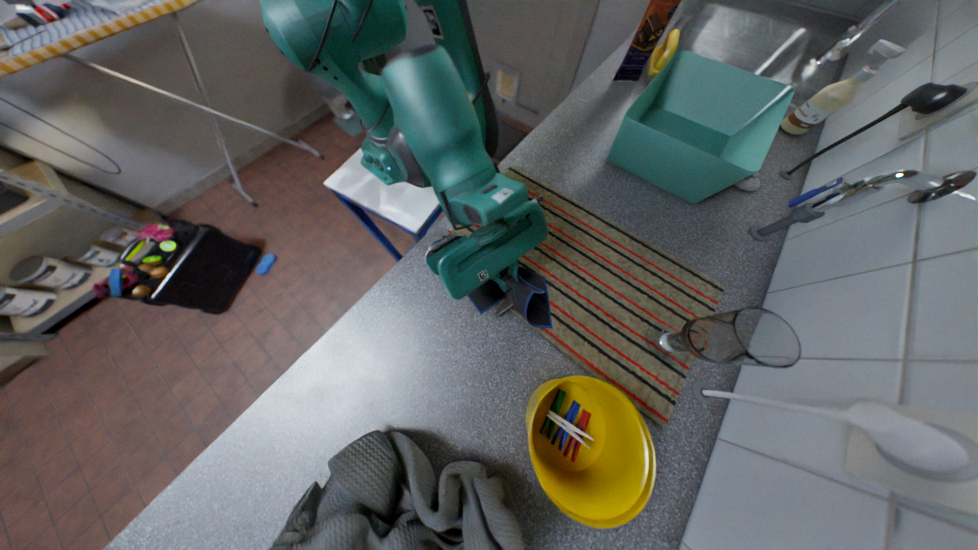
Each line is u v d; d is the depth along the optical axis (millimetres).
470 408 345
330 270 1425
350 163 724
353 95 467
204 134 1525
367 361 373
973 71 346
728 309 399
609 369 360
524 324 393
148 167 1425
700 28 878
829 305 312
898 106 372
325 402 351
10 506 1005
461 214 261
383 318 399
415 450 289
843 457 221
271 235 1528
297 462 322
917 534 169
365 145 641
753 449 283
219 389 1174
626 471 269
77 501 1009
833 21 766
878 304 270
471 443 329
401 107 216
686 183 458
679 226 465
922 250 267
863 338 262
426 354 376
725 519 264
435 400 350
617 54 705
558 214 474
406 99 209
